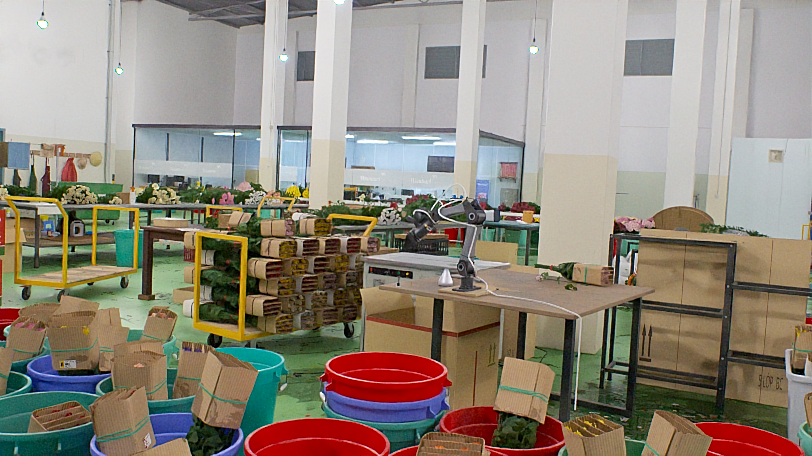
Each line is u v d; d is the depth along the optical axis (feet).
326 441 7.763
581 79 18.473
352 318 18.167
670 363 15.614
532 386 8.041
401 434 7.803
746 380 14.890
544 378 8.080
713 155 55.554
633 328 13.384
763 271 14.689
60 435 6.988
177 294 22.919
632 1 75.632
